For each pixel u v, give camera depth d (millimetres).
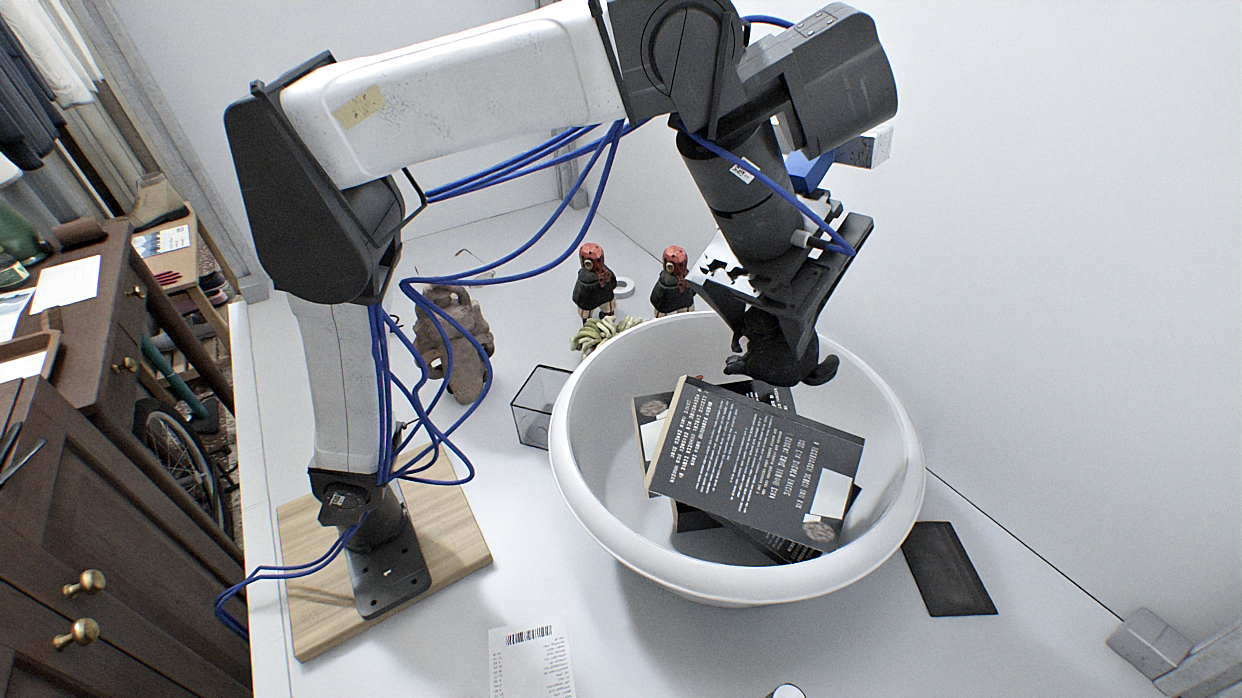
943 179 516
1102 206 418
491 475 674
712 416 469
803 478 468
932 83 492
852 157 391
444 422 744
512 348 862
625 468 673
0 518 628
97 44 730
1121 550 500
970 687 484
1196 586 458
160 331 2165
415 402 418
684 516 581
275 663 517
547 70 281
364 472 482
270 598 565
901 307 611
